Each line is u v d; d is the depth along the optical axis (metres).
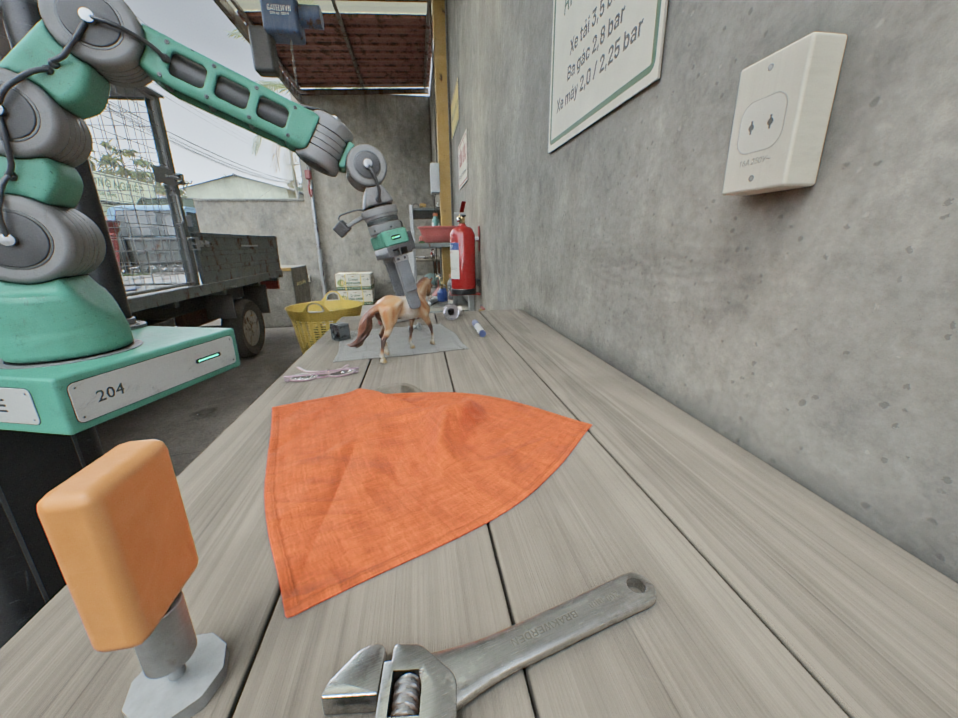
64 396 0.471
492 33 1.524
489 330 0.983
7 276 0.488
